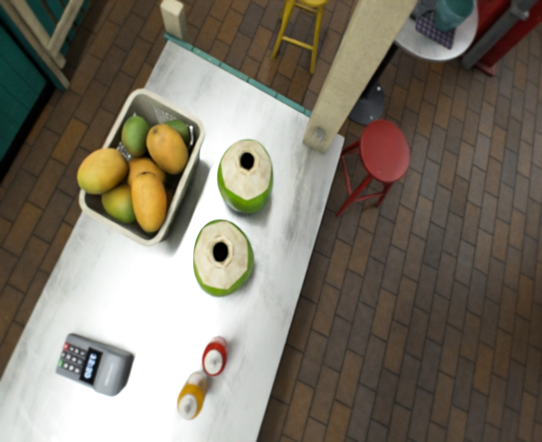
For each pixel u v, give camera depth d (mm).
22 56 1466
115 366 656
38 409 663
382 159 1461
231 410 717
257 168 677
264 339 762
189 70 892
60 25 1553
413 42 1291
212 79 896
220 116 874
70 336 684
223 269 624
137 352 716
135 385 700
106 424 676
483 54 2111
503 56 2138
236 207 741
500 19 1901
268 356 755
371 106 2028
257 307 776
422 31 1308
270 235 821
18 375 671
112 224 650
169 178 812
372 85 1887
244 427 713
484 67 2240
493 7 1950
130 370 705
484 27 2040
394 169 1457
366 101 2023
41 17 1435
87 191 612
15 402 659
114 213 646
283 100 914
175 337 734
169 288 756
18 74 1480
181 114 728
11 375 669
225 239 632
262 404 730
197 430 698
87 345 675
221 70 907
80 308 718
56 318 706
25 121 1674
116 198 641
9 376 668
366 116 2011
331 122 752
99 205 711
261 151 717
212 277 638
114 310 728
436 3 1277
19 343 685
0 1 1231
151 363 715
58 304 713
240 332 758
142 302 741
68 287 724
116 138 703
